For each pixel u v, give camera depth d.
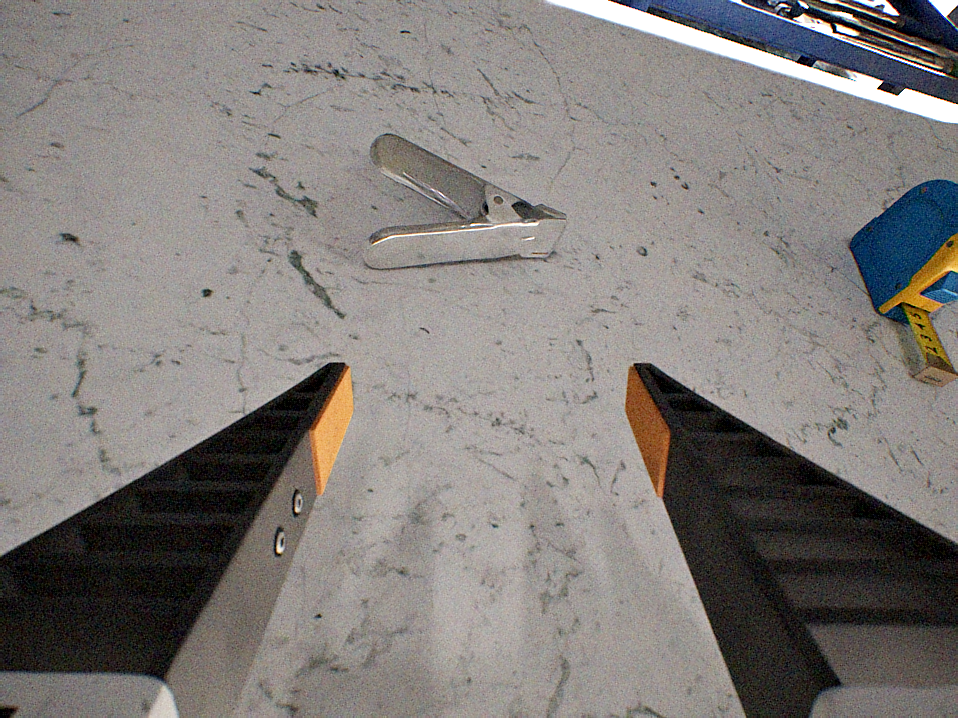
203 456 0.112
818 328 0.428
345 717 0.204
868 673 0.078
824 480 0.104
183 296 0.265
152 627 0.078
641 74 0.540
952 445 0.410
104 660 0.080
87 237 0.264
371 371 0.279
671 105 0.529
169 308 0.260
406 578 0.236
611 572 0.269
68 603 0.079
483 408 0.291
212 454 0.113
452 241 0.316
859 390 0.406
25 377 0.225
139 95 0.318
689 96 0.551
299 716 0.200
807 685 0.069
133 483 0.104
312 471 0.124
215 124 0.326
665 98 0.532
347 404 0.151
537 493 0.276
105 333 0.245
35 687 0.067
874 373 0.423
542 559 0.260
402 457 0.262
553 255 0.368
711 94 0.570
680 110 0.530
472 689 0.223
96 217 0.271
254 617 0.094
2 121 0.280
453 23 0.471
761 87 0.622
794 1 0.974
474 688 0.223
